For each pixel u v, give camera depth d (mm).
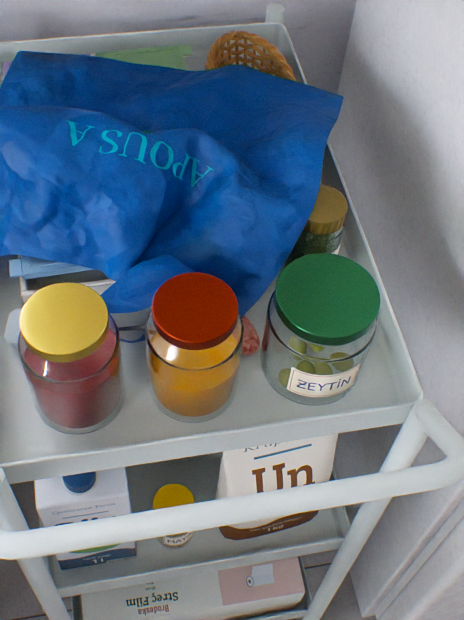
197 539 934
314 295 611
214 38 927
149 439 647
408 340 935
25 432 645
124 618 1077
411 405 641
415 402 641
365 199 1022
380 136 941
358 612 1330
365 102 976
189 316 578
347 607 1334
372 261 724
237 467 812
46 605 821
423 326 885
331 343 596
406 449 662
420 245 865
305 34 1042
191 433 653
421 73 806
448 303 813
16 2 923
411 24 814
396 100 879
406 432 647
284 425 625
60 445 640
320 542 905
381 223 975
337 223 681
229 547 931
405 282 922
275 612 1198
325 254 636
